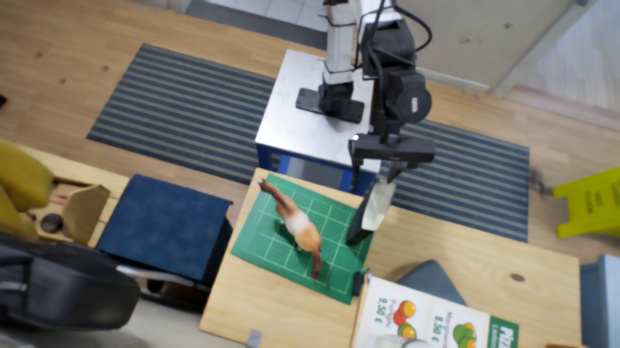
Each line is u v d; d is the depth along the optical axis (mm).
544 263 848
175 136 1811
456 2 1595
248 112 1896
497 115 2003
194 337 632
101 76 1929
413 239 850
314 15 2208
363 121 1009
